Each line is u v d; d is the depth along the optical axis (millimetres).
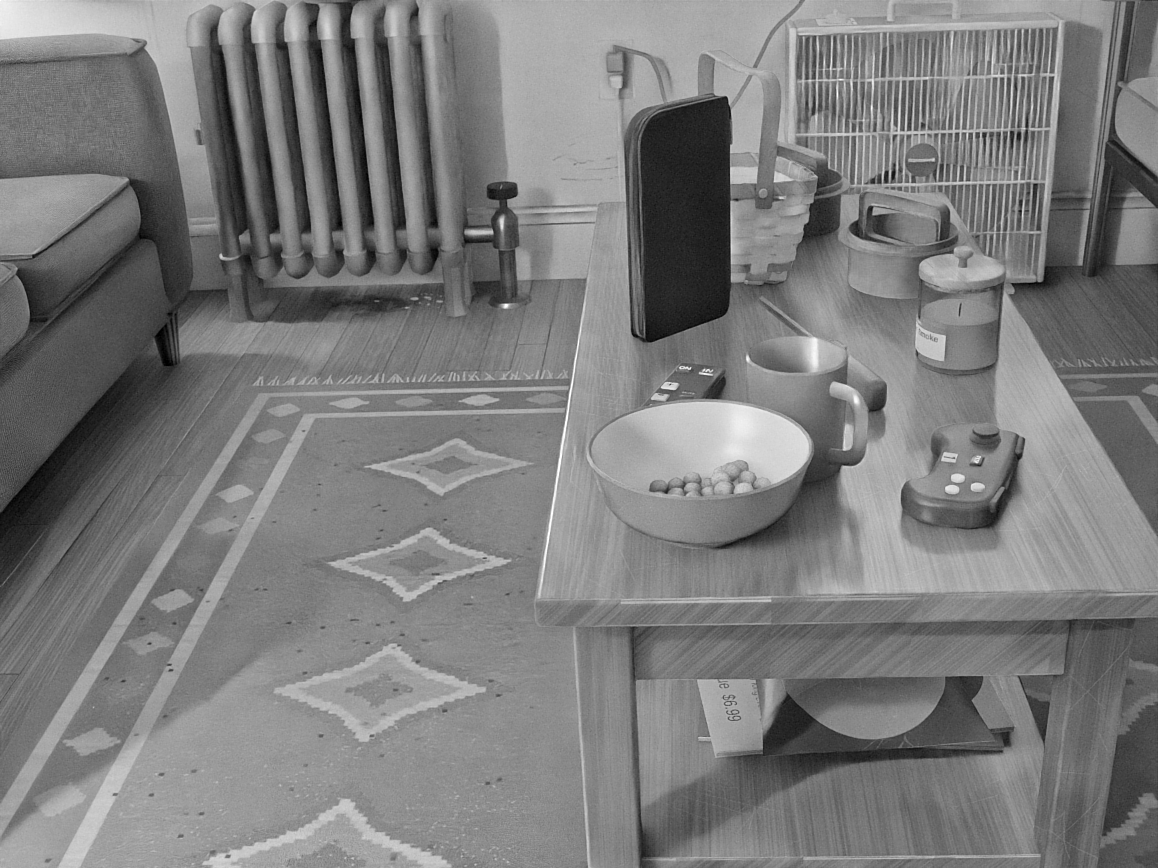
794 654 1069
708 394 1279
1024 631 1051
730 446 1136
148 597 1851
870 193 1553
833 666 1072
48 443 2004
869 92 2630
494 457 2182
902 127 2664
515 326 2699
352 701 1623
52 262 2023
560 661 1678
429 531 1979
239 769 1518
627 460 1120
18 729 1605
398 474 2144
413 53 2617
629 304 1428
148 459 2244
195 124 2702
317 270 2746
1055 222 2830
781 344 1169
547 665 1672
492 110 2806
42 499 2133
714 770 1261
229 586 1868
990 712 1298
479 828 1417
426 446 2228
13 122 2338
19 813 1463
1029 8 2668
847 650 1065
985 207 2732
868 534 1063
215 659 1712
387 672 1673
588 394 1322
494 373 2496
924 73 2642
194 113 2837
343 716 1598
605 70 2755
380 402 2392
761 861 1158
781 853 1160
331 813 1447
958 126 2666
